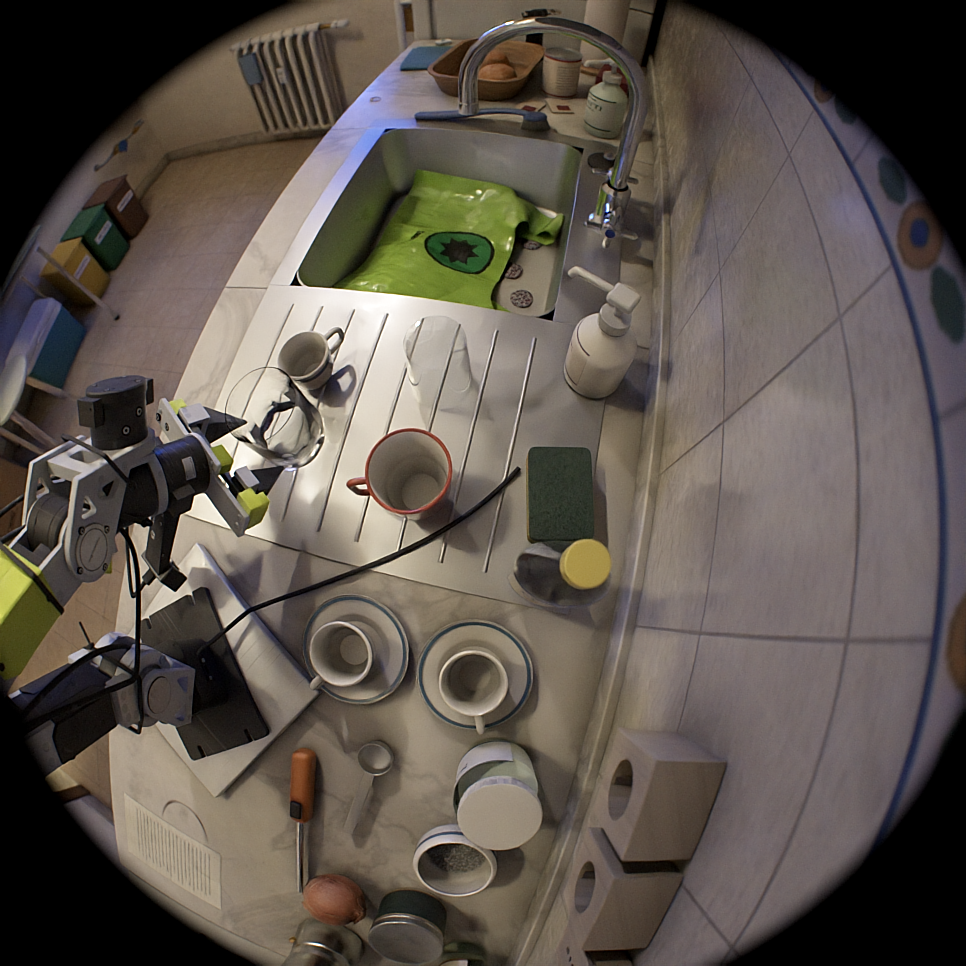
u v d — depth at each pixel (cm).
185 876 38.0
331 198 61.5
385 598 48.5
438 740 45.0
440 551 49.4
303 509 50.3
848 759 11.1
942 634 8.5
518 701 44.9
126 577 48.2
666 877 17.8
